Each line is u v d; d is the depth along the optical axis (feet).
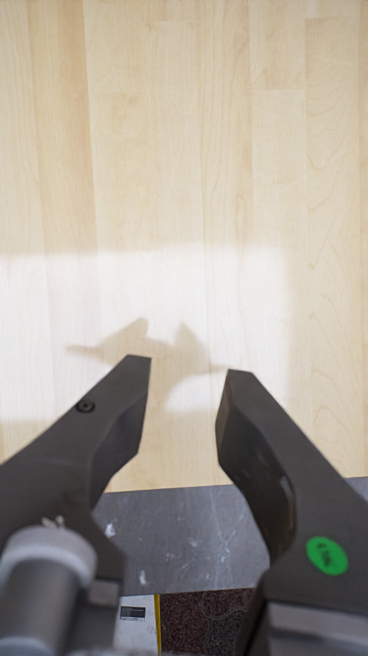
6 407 0.854
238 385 0.470
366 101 0.842
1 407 0.854
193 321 0.858
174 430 0.872
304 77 0.834
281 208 0.849
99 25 0.812
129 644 2.077
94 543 0.287
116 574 0.271
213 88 0.828
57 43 0.811
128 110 0.825
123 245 0.842
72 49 0.813
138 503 0.886
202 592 3.720
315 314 0.867
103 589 0.264
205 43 0.822
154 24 0.816
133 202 0.837
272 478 0.389
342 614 0.273
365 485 0.903
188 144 0.834
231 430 0.449
